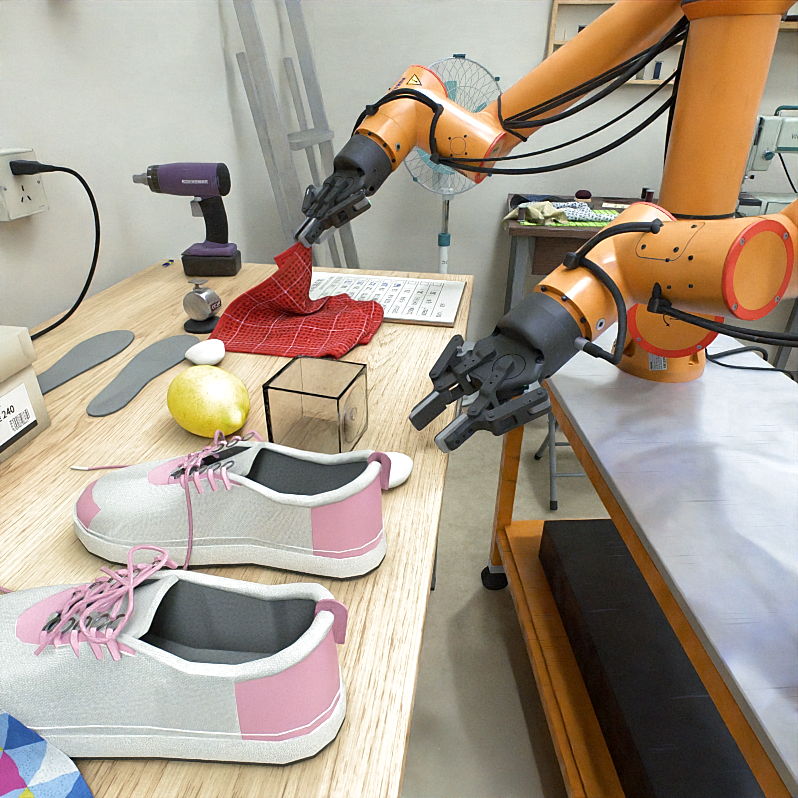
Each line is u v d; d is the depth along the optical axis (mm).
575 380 932
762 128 1671
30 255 890
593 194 2227
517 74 2078
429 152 868
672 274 494
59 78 917
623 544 1161
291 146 1539
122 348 806
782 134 1670
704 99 659
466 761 1104
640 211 570
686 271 481
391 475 525
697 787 761
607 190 2213
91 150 1004
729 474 712
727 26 621
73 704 304
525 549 1289
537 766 1097
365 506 415
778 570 572
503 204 2296
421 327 893
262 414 658
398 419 651
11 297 861
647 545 613
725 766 785
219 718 304
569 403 865
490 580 1451
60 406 670
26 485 540
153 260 1220
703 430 801
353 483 403
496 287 2460
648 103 2057
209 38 1372
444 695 1222
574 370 964
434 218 2364
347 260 2075
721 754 799
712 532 620
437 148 848
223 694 295
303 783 314
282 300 840
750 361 1001
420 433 626
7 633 324
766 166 1712
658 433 794
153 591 315
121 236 1107
